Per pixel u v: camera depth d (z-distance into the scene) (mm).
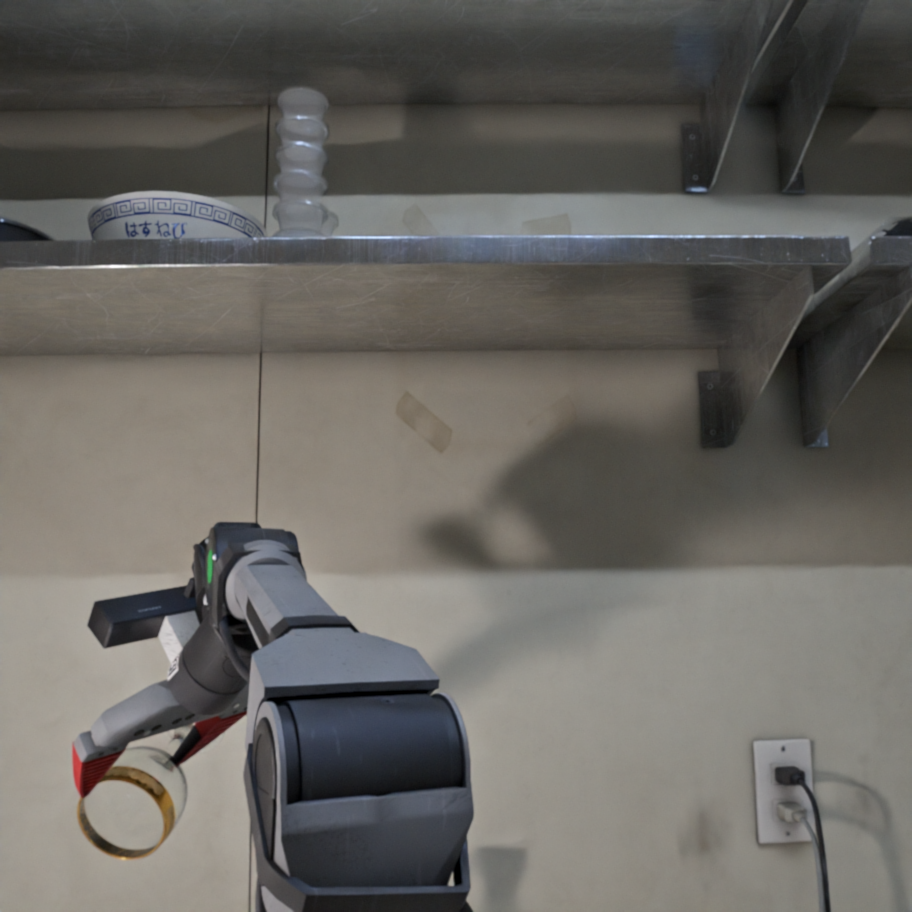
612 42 1072
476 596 1095
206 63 1102
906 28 1041
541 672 1080
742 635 1091
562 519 1113
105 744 658
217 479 1114
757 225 1186
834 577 1106
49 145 1190
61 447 1118
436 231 1177
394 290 920
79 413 1126
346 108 1206
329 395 1136
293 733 352
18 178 1181
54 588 1087
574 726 1069
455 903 352
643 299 957
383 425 1130
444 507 1113
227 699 679
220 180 1185
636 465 1126
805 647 1090
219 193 1181
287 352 1145
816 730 1073
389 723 367
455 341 1103
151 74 1121
